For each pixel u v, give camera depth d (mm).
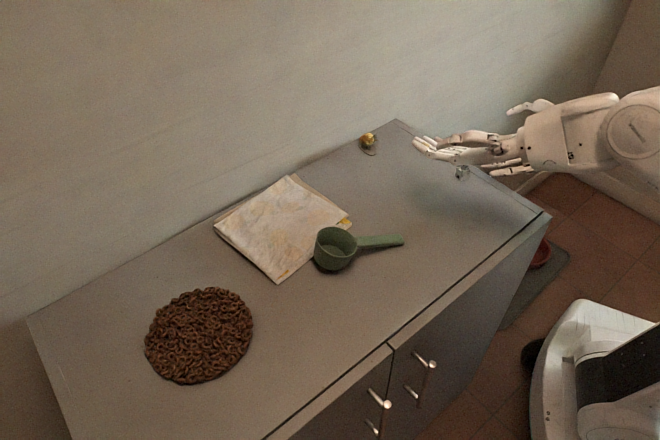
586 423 941
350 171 895
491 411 1364
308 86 811
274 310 682
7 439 823
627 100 525
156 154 689
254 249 750
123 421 574
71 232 670
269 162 857
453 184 862
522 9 1126
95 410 585
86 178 637
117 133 629
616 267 1716
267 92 759
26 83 520
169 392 599
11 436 826
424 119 1123
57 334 662
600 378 971
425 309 687
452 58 1051
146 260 754
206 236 788
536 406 1097
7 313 676
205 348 627
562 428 1021
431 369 667
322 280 718
